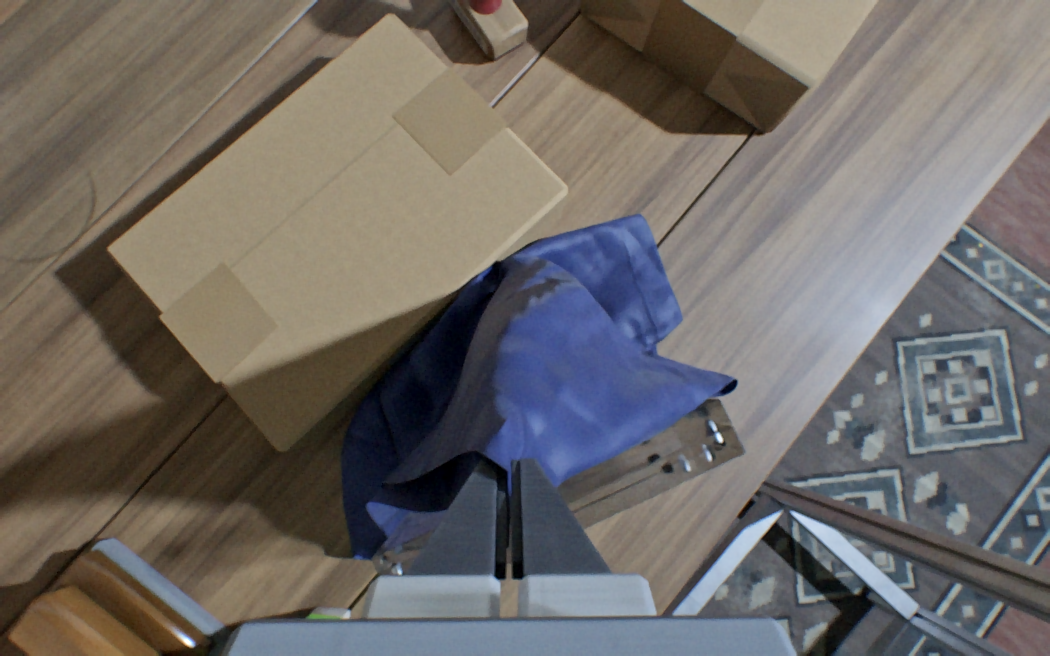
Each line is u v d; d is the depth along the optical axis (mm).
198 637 280
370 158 288
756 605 1145
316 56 345
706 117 340
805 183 335
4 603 300
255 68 344
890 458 1188
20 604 300
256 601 300
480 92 342
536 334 173
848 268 327
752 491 309
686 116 340
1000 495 1178
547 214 292
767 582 1151
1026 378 1213
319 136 290
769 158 337
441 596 76
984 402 1205
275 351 274
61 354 318
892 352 1220
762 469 311
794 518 1054
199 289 278
